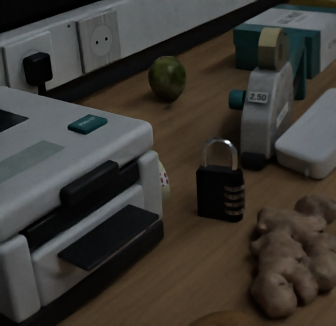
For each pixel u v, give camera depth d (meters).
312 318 0.432
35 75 0.792
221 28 1.293
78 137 0.512
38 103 0.604
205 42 1.206
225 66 1.048
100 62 0.912
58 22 0.856
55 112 0.575
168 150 0.761
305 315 0.437
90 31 0.887
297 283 0.452
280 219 0.526
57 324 0.471
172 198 0.646
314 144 0.644
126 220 0.484
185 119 0.849
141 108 0.910
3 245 0.416
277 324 0.434
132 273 0.527
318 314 0.435
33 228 0.434
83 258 0.440
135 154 0.513
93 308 0.486
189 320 0.456
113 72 1.060
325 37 0.953
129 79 1.045
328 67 0.976
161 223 0.555
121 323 0.464
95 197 0.481
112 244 0.453
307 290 0.443
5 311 0.438
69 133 0.523
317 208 0.521
